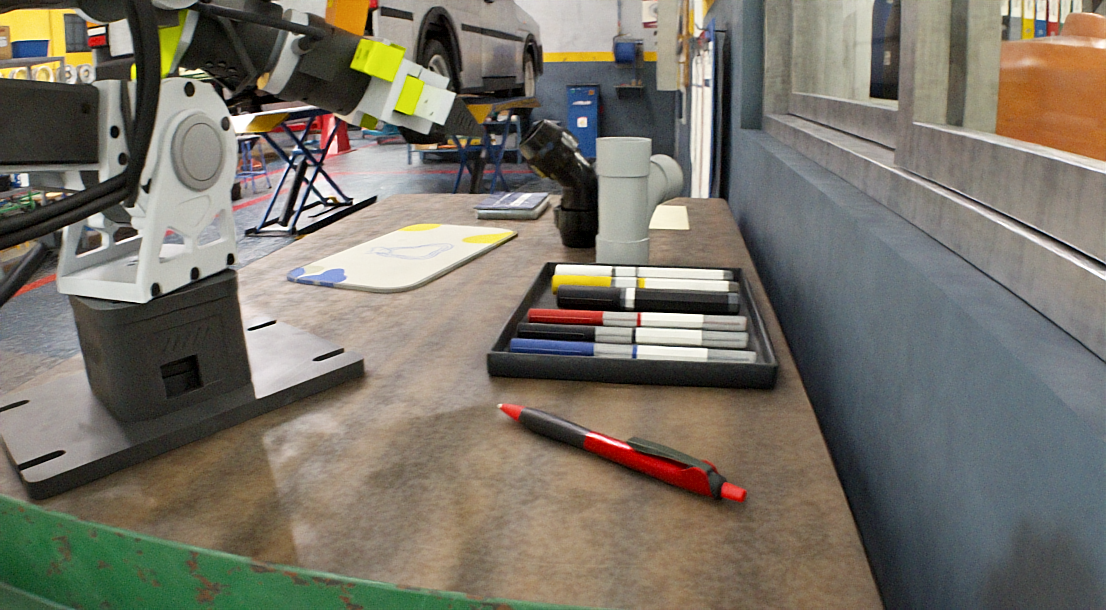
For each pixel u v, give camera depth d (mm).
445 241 748
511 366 418
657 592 238
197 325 358
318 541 268
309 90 435
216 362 371
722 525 274
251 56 403
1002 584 173
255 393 377
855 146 521
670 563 253
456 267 659
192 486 303
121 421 341
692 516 281
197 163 348
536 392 401
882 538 290
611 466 322
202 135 350
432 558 259
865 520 320
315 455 334
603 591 239
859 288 362
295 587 181
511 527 278
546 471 320
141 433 329
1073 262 194
